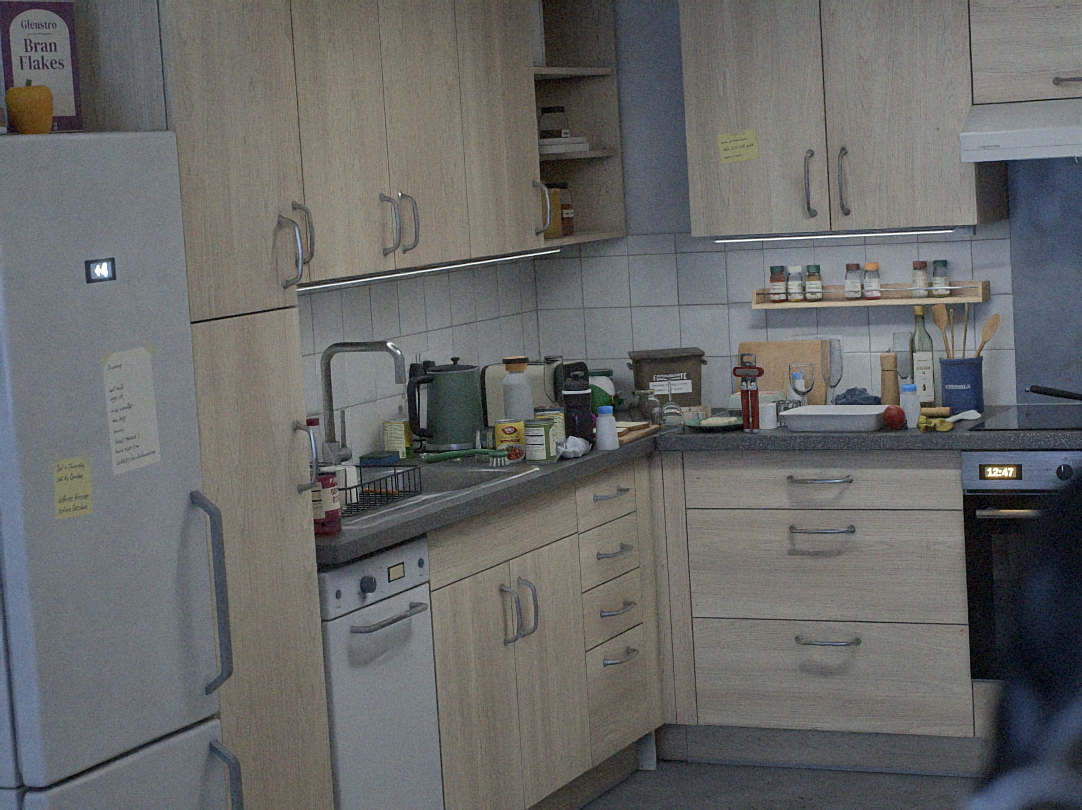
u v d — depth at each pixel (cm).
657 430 658.2
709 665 655.1
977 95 631.6
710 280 703.5
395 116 581.5
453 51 609.3
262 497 478.0
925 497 624.3
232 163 469.6
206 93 461.6
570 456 611.1
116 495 427.5
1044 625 87.4
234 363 469.4
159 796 438.4
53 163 412.2
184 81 454.9
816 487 636.4
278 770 482.2
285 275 486.8
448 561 549.2
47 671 409.0
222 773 457.2
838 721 641.5
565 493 606.7
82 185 419.5
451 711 549.6
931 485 623.2
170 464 442.8
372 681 516.7
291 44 538.5
